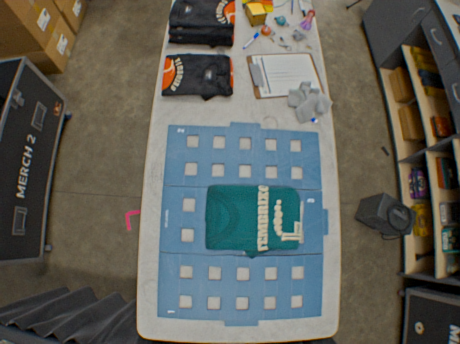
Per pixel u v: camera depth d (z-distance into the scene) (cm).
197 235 87.9
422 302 123.3
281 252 87.7
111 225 158.3
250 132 98.5
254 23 112.4
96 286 147.3
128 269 151.8
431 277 123.7
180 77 99.8
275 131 99.1
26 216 120.4
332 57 200.9
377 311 150.1
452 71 110.1
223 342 79.4
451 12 109.9
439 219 126.6
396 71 176.7
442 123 134.5
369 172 176.0
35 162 131.9
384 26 172.3
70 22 181.9
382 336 145.1
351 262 158.9
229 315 81.2
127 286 148.9
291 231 85.7
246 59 108.3
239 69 106.7
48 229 154.4
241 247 84.0
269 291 84.0
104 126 175.4
